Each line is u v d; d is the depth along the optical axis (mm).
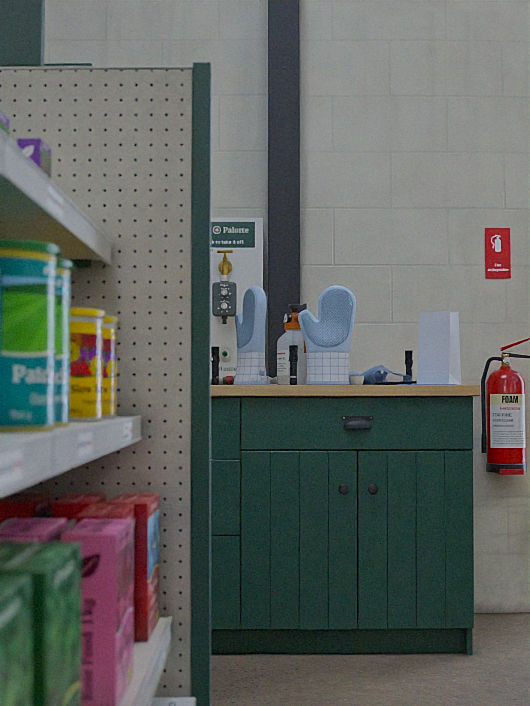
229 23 3843
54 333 996
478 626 3534
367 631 3184
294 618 3125
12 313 951
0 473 713
